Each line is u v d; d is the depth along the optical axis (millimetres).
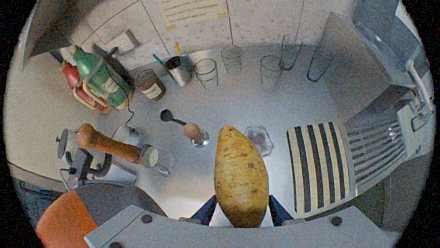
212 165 346
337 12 227
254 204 86
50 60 199
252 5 290
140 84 438
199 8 299
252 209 85
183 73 433
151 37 373
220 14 321
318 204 239
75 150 253
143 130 434
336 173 261
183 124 396
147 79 461
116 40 314
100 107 471
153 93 440
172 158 361
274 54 448
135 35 348
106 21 257
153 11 284
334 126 320
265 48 426
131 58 440
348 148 280
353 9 180
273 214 79
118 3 217
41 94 181
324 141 310
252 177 98
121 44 336
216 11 312
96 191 75
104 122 502
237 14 322
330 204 229
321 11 251
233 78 462
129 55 423
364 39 152
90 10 185
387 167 189
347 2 170
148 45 401
